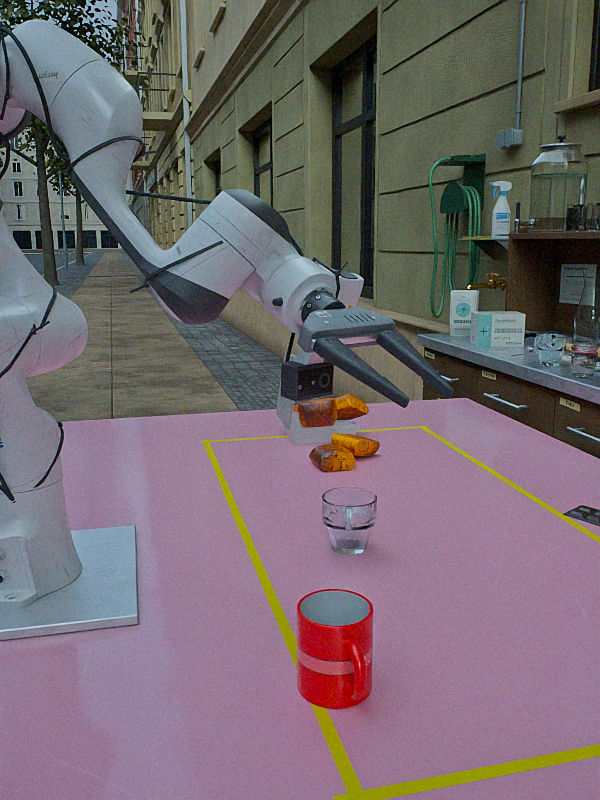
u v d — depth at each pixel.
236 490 1.349
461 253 3.695
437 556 1.060
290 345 0.968
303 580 0.988
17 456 0.886
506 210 3.086
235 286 0.872
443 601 0.927
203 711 0.710
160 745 0.662
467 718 0.697
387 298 4.714
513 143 3.066
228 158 10.497
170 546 1.101
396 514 1.225
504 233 3.105
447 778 0.618
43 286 0.918
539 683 0.751
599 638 0.836
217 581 0.986
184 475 1.438
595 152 2.615
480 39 3.355
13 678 0.765
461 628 0.861
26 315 0.874
